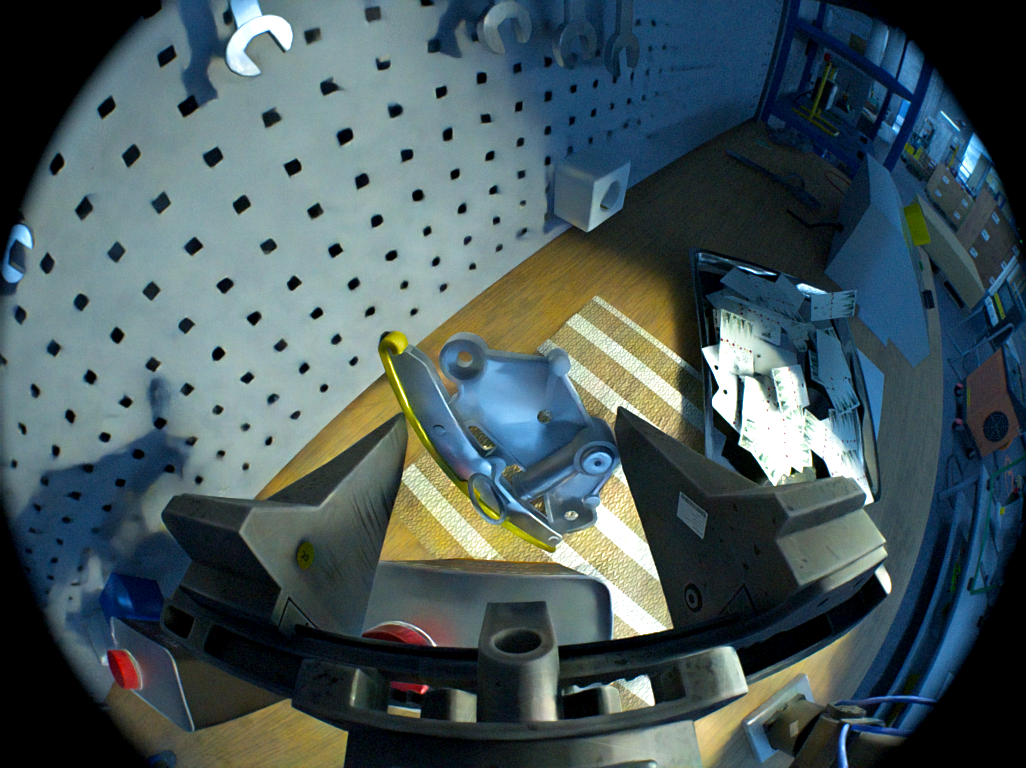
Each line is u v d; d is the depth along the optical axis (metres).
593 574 0.292
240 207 0.179
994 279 1.238
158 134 0.079
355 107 0.163
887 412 0.336
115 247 0.111
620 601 0.279
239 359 0.217
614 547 0.301
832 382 0.347
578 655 0.054
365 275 0.269
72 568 0.103
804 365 0.368
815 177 0.602
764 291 0.391
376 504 0.099
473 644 0.116
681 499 0.082
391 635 0.102
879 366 0.368
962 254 1.296
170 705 0.079
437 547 0.308
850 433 0.321
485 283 0.403
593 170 0.331
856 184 0.439
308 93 0.134
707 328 0.397
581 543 0.305
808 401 0.344
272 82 0.112
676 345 0.393
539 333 0.406
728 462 0.325
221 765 0.147
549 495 0.141
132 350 0.135
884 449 0.314
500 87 0.223
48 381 0.075
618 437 0.124
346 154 0.184
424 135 0.215
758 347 0.374
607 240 0.469
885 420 0.331
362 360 0.332
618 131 0.371
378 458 0.101
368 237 0.246
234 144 0.123
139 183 0.087
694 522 0.076
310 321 0.254
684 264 0.448
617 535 0.306
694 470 0.083
